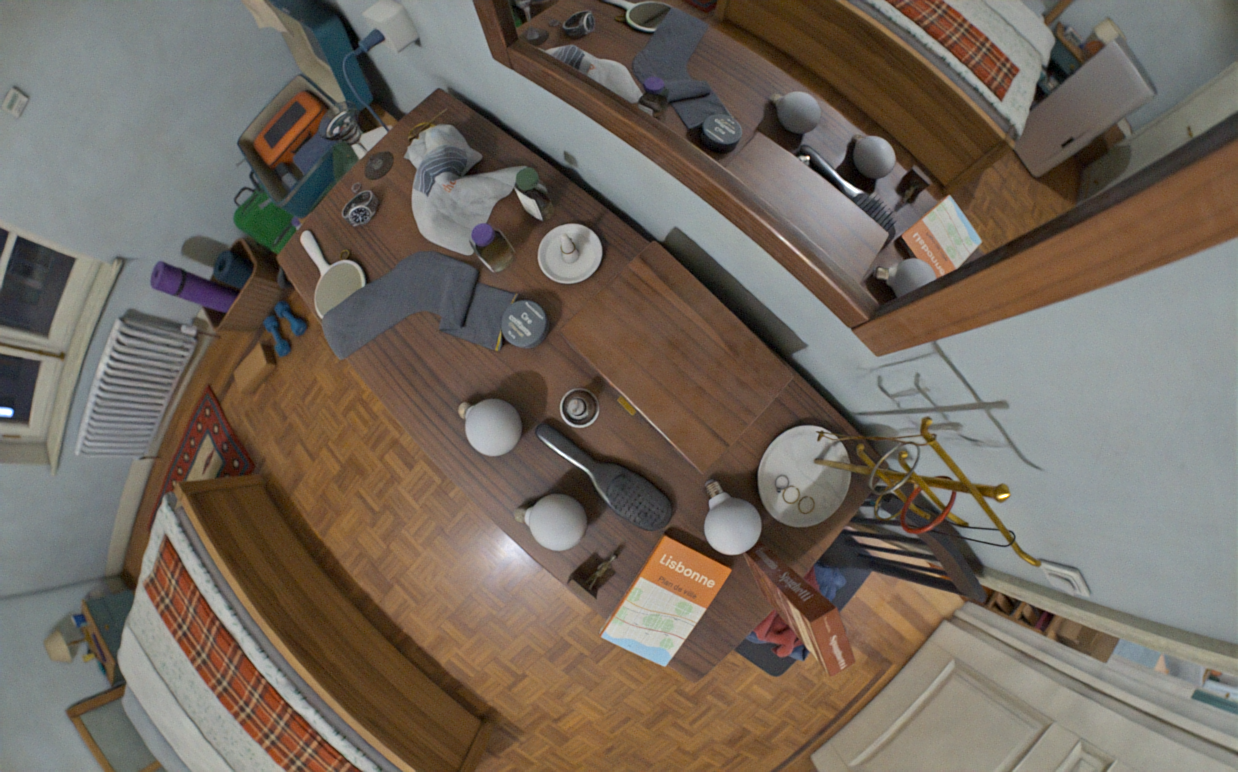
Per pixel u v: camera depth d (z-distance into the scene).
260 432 1.481
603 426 0.623
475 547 1.437
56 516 0.748
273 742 0.758
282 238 1.400
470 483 0.612
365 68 1.066
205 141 0.947
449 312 0.629
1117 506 0.225
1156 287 0.114
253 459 1.465
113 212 0.718
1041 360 0.241
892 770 0.925
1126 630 0.242
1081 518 0.288
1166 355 0.124
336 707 0.883
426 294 0.646
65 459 0.800
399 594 1.406
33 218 0.367
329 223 0.668
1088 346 0.189
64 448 0.786
